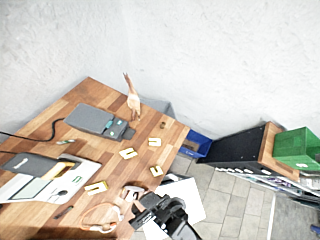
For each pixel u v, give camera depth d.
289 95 0.621
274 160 0.736
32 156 0.234
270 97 0.664
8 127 0.351
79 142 0.413
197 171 1.588
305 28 0.376
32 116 0.392
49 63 0.349
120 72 0.670
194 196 0.787
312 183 1.215
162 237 0.652
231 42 0.468
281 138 0.731
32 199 0.317
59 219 0.362
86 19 0.373
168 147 0.572
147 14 0.462
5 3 0.232
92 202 0.405
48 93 0.395
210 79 0.661
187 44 0.526
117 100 0.493
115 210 0.433
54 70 0.371
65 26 0.335
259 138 0.809
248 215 1.935
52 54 0.345
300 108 0.684
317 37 0.388
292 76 0.526
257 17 0.382
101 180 0.426
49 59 0.344
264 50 0.462
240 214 1.852
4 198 0.271
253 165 0.856
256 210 2.052
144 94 0.990
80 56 0.421
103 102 0.467
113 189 0.439
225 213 1.718
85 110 0.354
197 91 0.774
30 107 0.372
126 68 0.698
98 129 0.380
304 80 0.528
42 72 0.347
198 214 0.781
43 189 0.329
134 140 0.502
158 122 0.567
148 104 0.919
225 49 0.500
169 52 0.585
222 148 1.184
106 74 0.586
